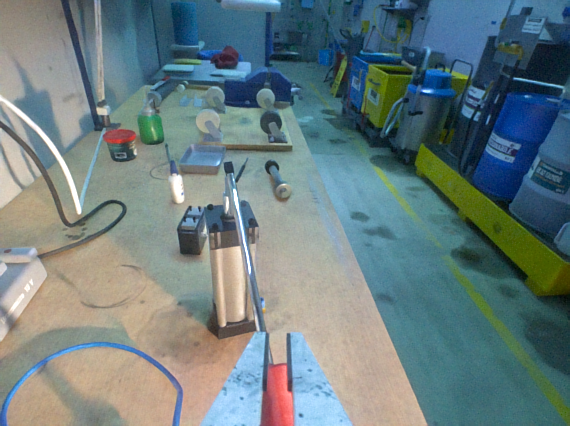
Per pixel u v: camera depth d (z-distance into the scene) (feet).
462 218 7.836
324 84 20.113
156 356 1.408
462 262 6.527
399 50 16.627
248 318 1.489
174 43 7.679
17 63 2.430
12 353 1.381
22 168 2.476
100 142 3.251
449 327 5.161
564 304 5.727
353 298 1.755
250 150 3.378
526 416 4.079
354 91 13.541
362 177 9.498
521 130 6.329
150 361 1.356
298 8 25.838
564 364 4.728
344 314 1.660
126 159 2.973
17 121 2.425
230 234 1.181
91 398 1.249
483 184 7.220
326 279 1.863
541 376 4.547
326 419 0.371
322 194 2.690
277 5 3.051
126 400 1.250
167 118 4.079
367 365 1.432
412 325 5.150
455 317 5.337
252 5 2.917
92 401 1.240
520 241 6.109
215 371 1.368
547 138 5.767
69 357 1.381
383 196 8.617
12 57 2.378
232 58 6.878
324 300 1.731
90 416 1.196
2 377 1.295
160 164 2.979
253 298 0.599
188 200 2.488
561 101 6.035
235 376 0.437
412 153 10.110
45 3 2.779
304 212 2.444
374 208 8.075
